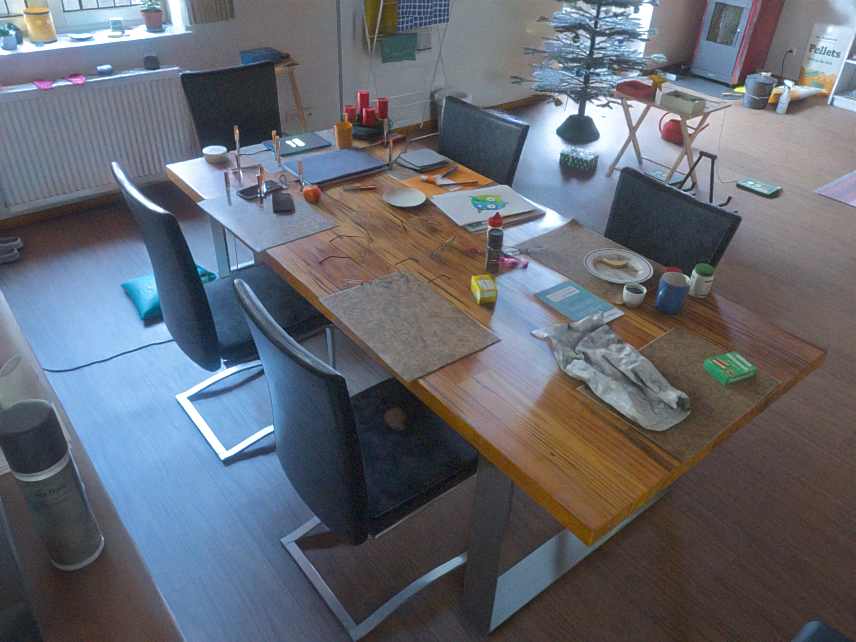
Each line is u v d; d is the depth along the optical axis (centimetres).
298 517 221.8
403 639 189.6
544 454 145.4
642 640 192.3
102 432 249.0
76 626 63.9
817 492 239.8
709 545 219.6
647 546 218.3
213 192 242.8
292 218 228.7
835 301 343.8
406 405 197.9
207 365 217.1
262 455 243.1
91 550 68.9
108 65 353.9
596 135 518.4
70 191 367.7
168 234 186.3
